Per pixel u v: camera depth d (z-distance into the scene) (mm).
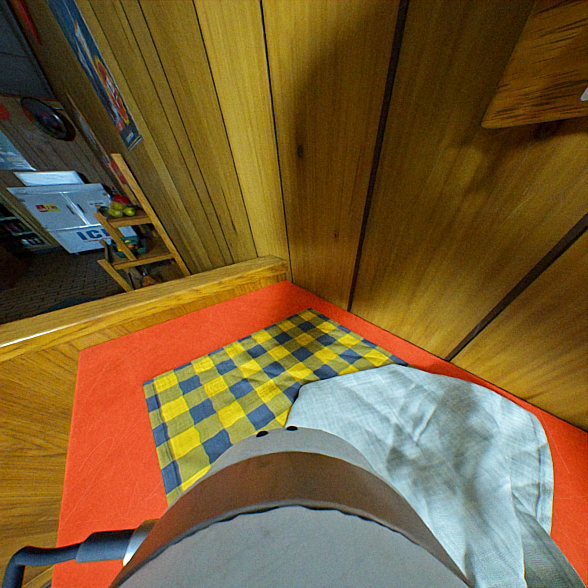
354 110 166
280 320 303
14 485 329
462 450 139
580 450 151
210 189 473
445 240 167
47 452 330
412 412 177
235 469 51
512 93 97
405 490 130
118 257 1513
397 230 192
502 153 120
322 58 163
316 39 159
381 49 135
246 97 244
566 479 137
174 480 146
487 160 126
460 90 119
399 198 176
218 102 287
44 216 2775
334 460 54
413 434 161
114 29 405
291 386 206
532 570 100
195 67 284
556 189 113
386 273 228
